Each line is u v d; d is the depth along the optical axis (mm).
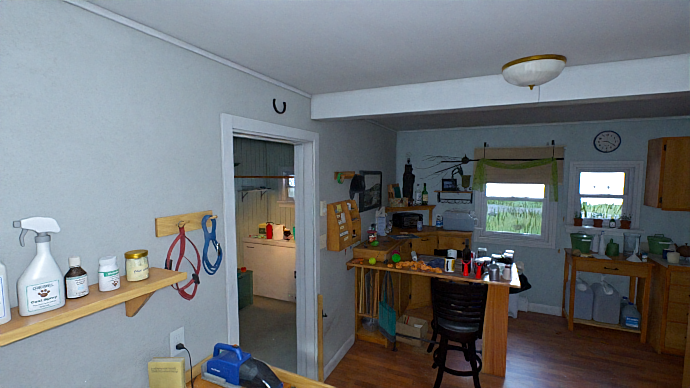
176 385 1277
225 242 1653
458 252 3370
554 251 3923
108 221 1148
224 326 1678
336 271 2912
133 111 1216
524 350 3190
